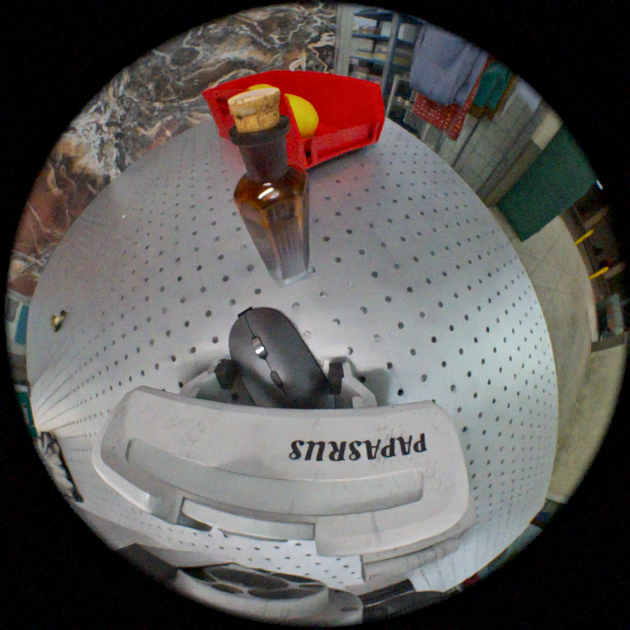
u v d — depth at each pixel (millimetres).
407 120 1390
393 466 62
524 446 120
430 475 55
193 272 169
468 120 785
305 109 155
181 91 157
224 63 135
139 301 161
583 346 932
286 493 55
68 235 208
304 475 61
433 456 63
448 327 160
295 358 135
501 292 172
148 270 170
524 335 159
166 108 178
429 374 150
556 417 123
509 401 140
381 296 166
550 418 126
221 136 239
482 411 139
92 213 214
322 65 213
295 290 166
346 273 170
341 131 167
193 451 63
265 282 167
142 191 211
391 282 169
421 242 182
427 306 165
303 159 170
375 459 67
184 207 192
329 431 80
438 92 477
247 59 147
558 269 1197
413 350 159
